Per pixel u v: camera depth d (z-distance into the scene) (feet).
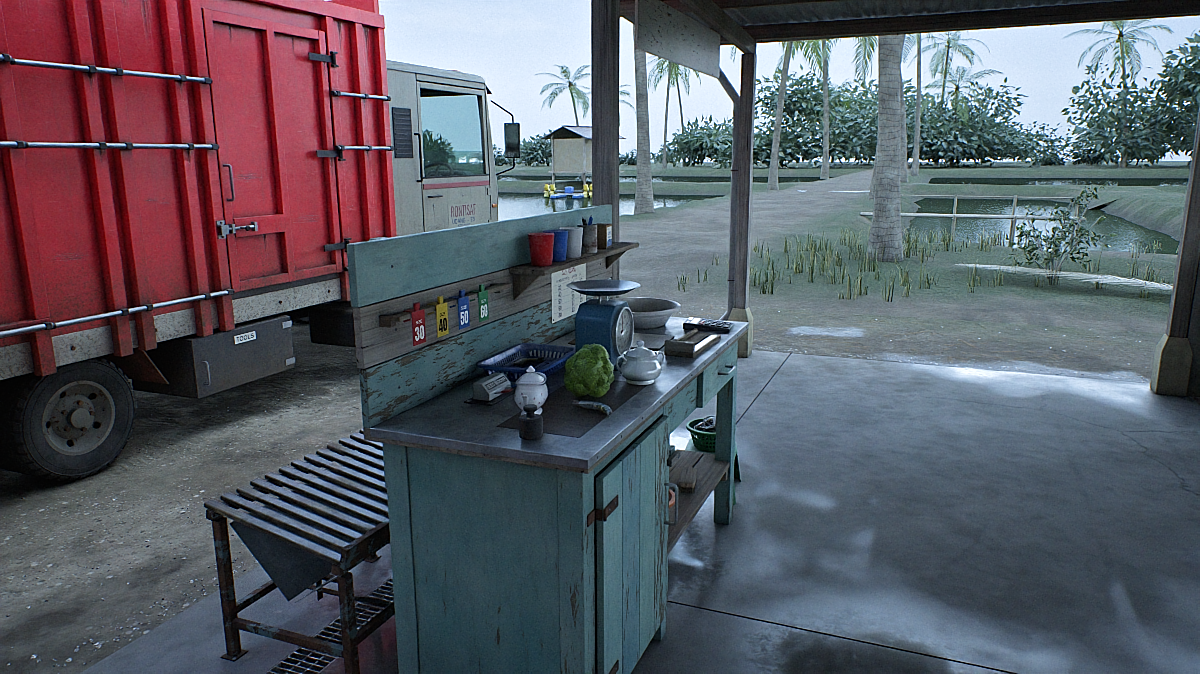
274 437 14.392
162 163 13.234
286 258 15.727
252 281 14.976
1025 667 7.873
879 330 22.810
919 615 8.759
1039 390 16.996
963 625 8.572
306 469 8.700
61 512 11.413
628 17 18.195
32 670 7.913
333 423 15.126
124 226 12.654
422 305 7.100
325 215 16.790
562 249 8.924
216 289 14.355
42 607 9.014
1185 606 8.920
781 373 18.404
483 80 22.563
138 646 8.284
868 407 15.914
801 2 15.331
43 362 11.550
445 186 21.200
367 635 7.661
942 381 17.698
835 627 8.543
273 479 8.388
